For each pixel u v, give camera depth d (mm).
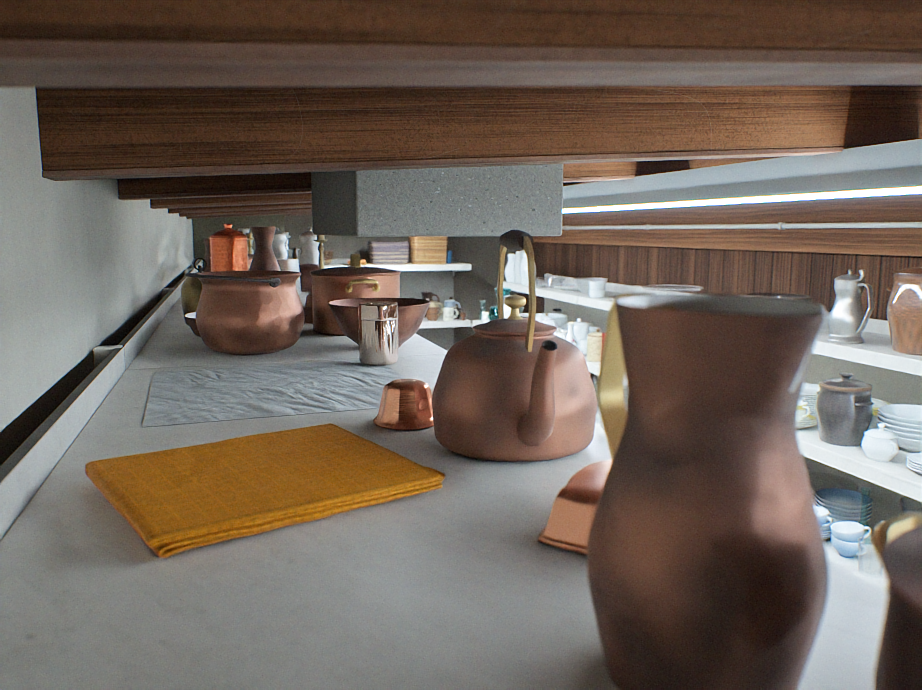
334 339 1624
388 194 1188
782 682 343
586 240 5095
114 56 347
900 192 1313
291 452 736
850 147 1334
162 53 353
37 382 912
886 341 2569
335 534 581
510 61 402
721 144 1261
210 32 359
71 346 1112
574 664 407
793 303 378
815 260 3193
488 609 466
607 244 4815
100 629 442
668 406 343
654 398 348
